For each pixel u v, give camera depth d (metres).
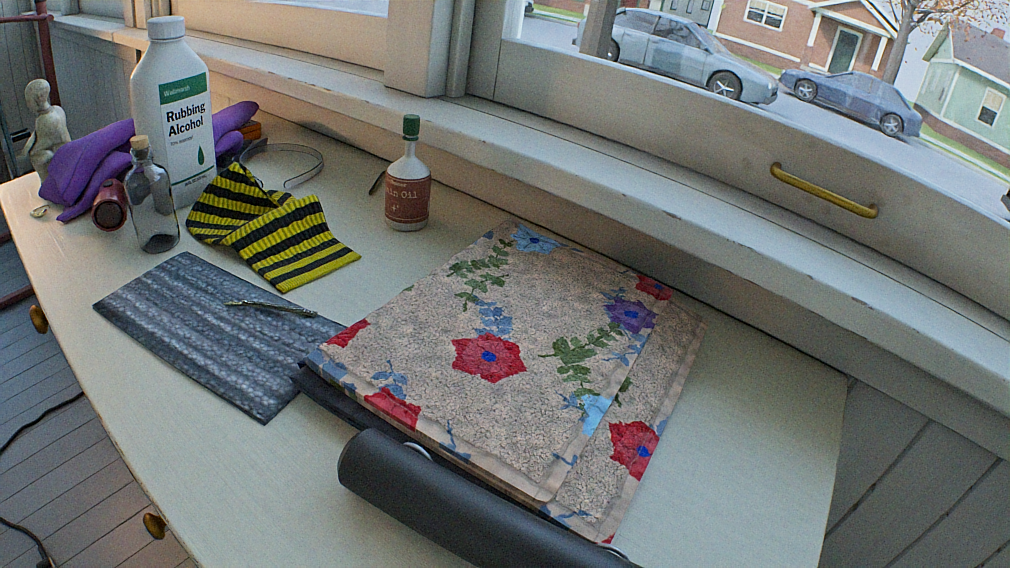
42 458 0.900
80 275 0.351
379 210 0.504
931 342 0.279
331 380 0.286
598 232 0.473
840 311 0.313
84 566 0.747
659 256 0.446
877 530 0.426
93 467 0.925
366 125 0.595
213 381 0.288
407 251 0.448
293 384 0.299
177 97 0.398
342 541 0.227
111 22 1.016
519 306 0.363
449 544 0.215
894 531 0.414
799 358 0.400
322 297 0.378
